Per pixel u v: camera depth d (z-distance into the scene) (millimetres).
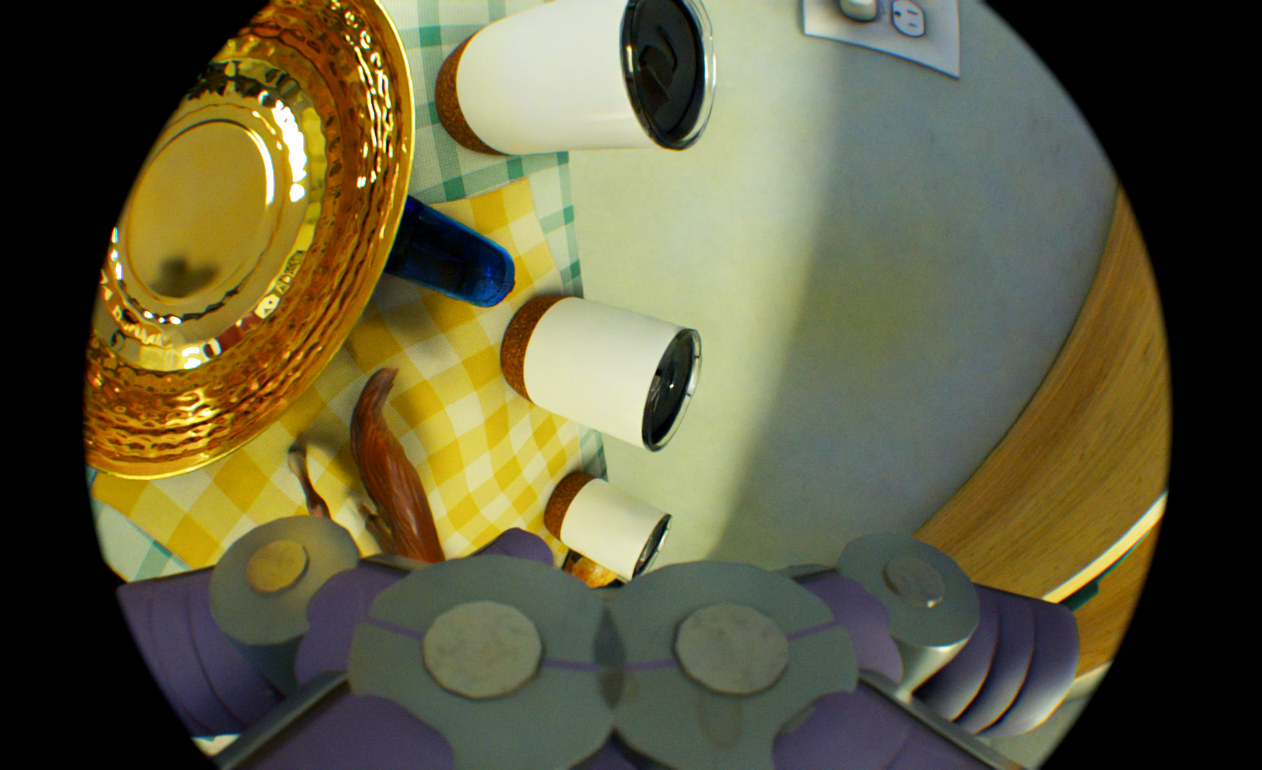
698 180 288
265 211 78
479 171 165
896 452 350
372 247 94
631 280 407
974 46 68
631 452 648
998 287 185
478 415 240
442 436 216
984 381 238
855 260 259
